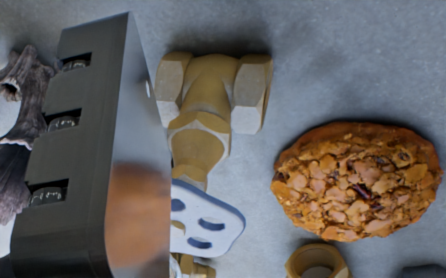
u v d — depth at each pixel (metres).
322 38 0.233
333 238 0.301
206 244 0.240
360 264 0.341
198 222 0.221
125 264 0.071
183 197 0.206
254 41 0.245
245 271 0.390
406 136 0.249
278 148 0.290
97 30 0.092
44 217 0.067
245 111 0.237
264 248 0.361
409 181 0.253
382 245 0.321
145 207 0.088
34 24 0.279
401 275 0.331
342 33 0.229
